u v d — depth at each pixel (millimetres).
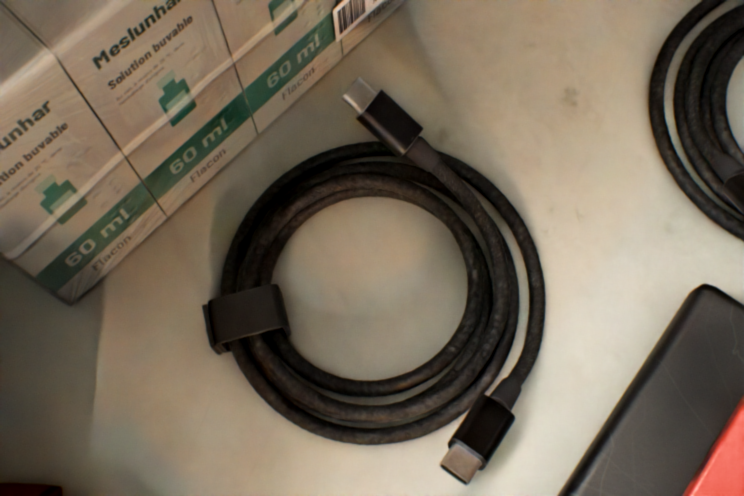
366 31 266
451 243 246
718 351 222
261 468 226
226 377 235
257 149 257
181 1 186
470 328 228
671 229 246
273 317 227
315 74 259
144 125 208
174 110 213
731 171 231
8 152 177
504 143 256
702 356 221
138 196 229
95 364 237
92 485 226
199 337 239
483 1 272
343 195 247
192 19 194
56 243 214
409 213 249
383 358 235
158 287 244
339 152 251
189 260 246
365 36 268
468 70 264
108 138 200
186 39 197
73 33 168
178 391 234
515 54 266
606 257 243
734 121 256
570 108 259
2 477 227
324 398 223
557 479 224
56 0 171
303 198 241
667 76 262
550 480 224
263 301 228
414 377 225
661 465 213
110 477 227
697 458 213
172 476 226
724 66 252
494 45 267
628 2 271
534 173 252
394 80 264
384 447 227
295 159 256
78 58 173
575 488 212
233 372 235
